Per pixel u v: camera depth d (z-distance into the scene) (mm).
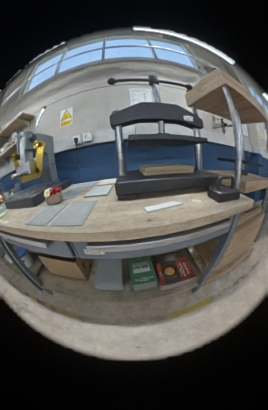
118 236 258
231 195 301
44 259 585
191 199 376
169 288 573
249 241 581
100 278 624
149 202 392
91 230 254
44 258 580
